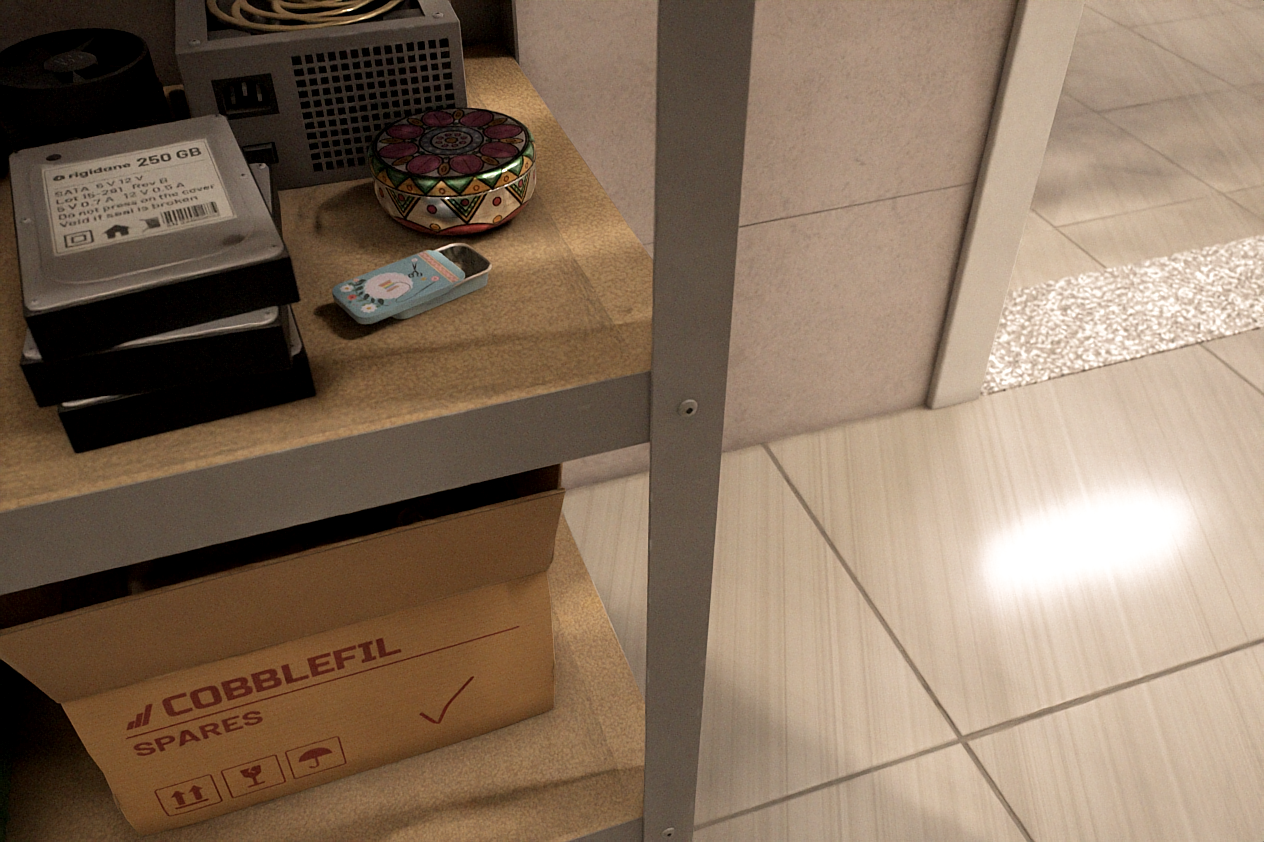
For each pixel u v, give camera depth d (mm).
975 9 989
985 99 1055
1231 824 898
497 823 760
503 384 501
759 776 932
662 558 591
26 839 752
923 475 1212
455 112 621
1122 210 1647
